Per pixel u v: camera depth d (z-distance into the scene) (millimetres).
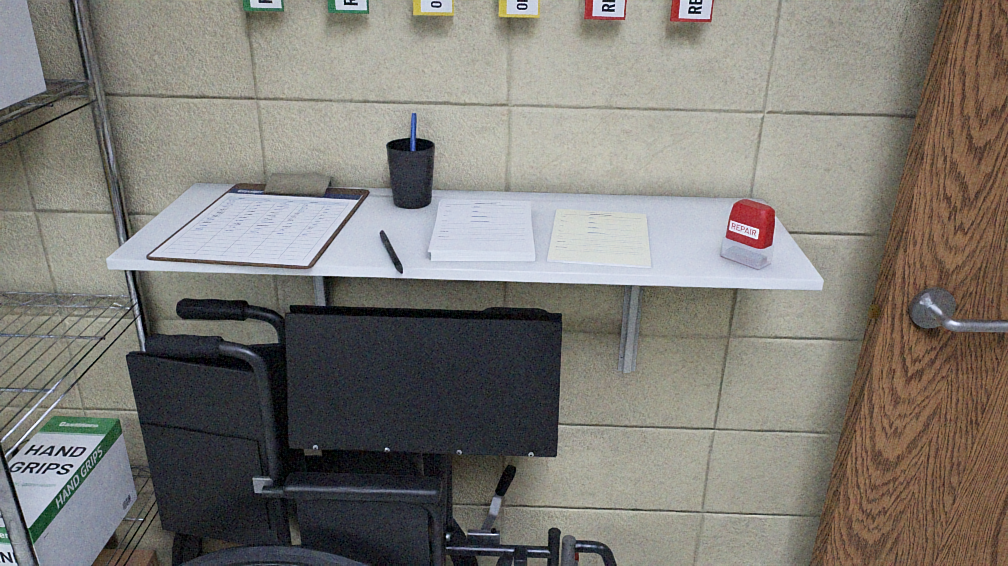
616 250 1137
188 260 1078
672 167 1340
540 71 1278
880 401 1281
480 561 1722
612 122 1310
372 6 1242
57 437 1403
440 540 1299
